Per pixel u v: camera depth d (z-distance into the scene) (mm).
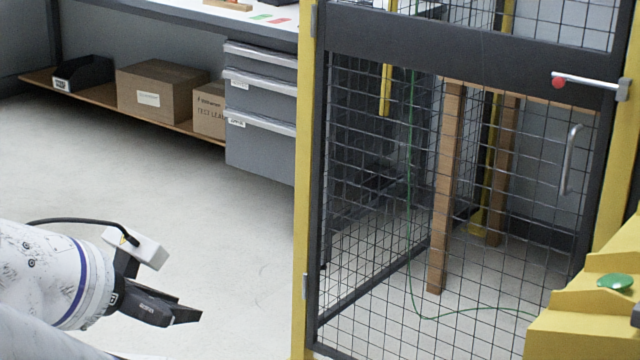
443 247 2822
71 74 4417
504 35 1783
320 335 2662
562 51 1716
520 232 3305
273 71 2882
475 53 1836
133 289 970
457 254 3172
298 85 2166
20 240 827
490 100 3104
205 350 2572
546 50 1736
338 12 2022
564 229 3186
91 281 885
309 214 2284
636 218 1392
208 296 2853
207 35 4020
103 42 4501
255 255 3121
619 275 1134
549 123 3100
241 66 2965
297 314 2423
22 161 3864
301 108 2183
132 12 3240
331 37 2057
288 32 2747
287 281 2957
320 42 2082
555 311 1122
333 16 2035
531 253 3194
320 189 2237
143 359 798
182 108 3910
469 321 2758
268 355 2557
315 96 2143
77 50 4657
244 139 3063
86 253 896
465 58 1854
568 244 3195
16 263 812
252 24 2830
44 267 838
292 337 2466
